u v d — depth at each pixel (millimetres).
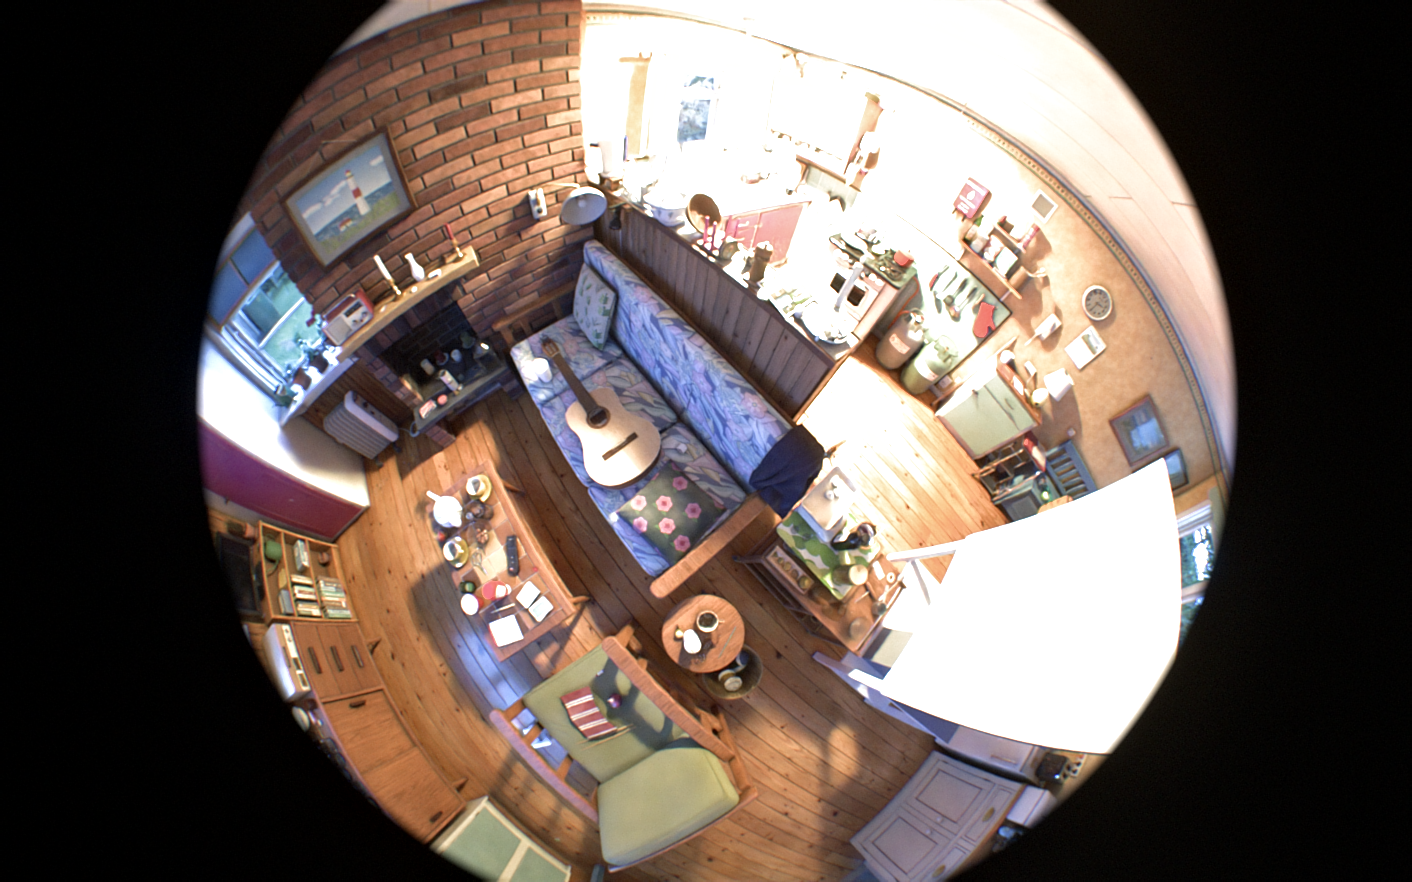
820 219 2422
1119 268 647
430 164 613
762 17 743
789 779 889
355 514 1066
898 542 1731
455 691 840
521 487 1558
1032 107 340
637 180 1167
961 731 842
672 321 1243
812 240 2634
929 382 2183
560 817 541
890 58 778
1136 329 673
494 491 1122
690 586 1468
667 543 1089
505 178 926
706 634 984
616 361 1604
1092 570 345
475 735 722
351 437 1043
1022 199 1034
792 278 1024
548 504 1547
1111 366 941
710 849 542
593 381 1508
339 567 864
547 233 1321
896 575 1140
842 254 1934
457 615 1092
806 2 441
